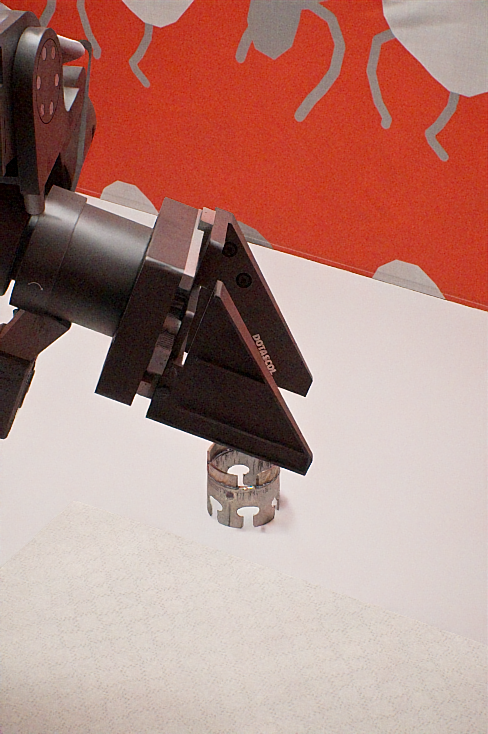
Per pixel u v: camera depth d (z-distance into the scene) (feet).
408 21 4.092
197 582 3.341
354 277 4.539
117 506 3.576
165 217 2.425
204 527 3.511
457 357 4.157
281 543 3.464
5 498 3.599
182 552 3.429
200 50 4.500
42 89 2.189
